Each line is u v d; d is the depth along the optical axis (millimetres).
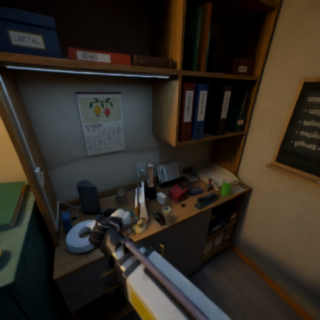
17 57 481
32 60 498
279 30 957
